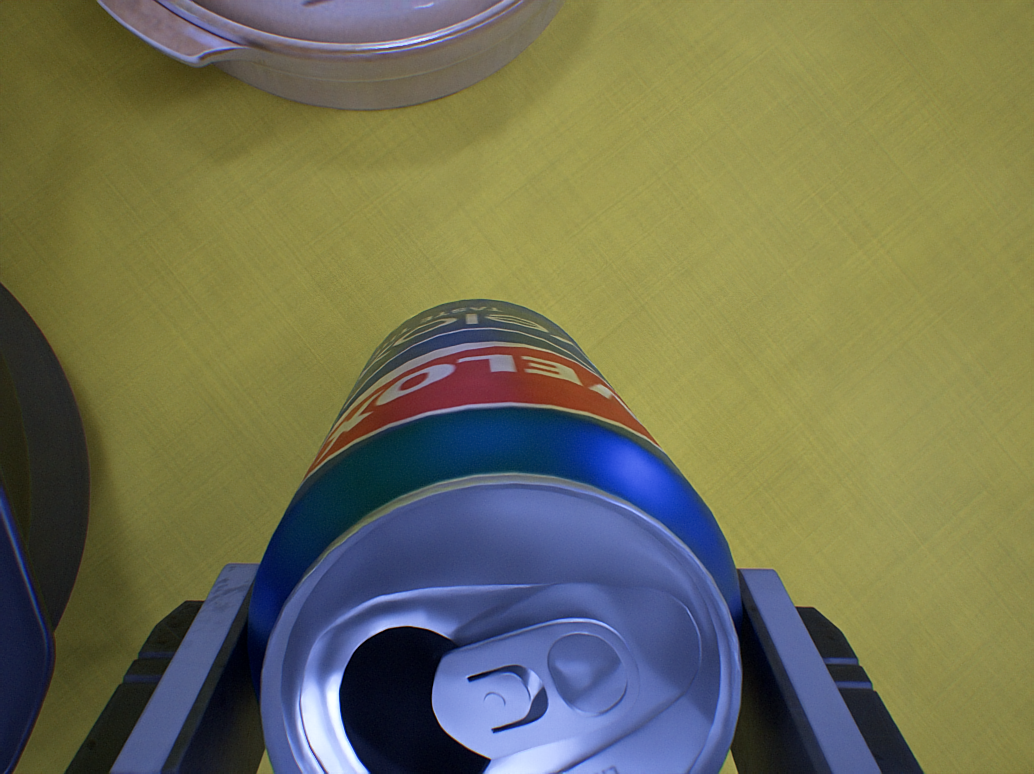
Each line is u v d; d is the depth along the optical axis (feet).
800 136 1.106
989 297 1.115
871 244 1.104
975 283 1.115
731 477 1.063
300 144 1.041
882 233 1.107
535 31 1.042
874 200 1.109
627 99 1.087
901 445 1.088
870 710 0.295
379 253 1.041
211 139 1.031
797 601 1.059
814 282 1.093
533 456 0.281
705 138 1.093
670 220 1.080
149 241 1.015
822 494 1.072
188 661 0.295
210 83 1.036
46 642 0.622
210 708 0.279
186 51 0.871
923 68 1.131
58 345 0.995
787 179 1.100
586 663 0.291
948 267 1.113
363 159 1.048
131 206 1.016
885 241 1.107
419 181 1.052
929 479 1.088
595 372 0.454
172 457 0.998
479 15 0.894
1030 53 1.148
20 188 1.005
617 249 1.070
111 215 1.013
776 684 0.291
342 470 0.293
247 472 1.006
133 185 1.018
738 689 0.289
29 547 0.728
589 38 1.088
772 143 1.102
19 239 1.000
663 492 0.296
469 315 0.524
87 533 0.983
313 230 1.035
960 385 1.102
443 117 1.061
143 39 0.873
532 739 0.290
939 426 1.095
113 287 1.007
